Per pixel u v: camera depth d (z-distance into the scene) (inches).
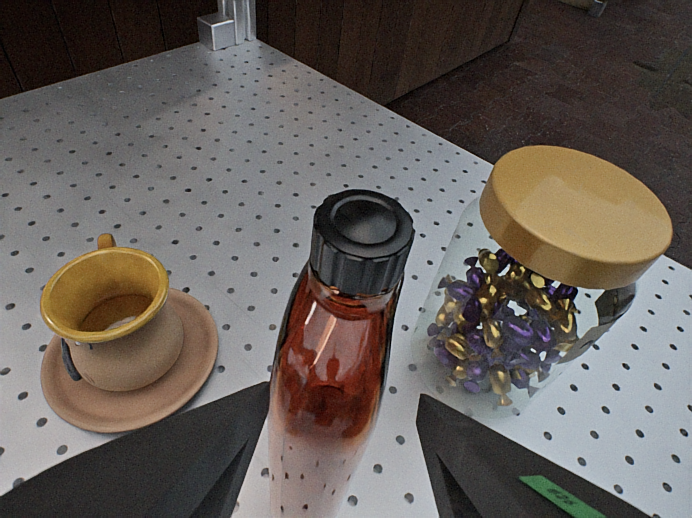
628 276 8.30
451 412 4.27
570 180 9.36
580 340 9.41
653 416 13.31
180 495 2.71
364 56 69.93
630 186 9.49
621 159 80.31
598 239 8.22
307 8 55.55
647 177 77.28
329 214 5.30
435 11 78.16
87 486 2.46
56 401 11.19
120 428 10.88
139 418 11.20
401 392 12.92
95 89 21.74
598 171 9.73
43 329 13.01
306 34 57.89
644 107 95.31
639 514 2.65
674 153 83.70
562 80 100.01
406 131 22.33
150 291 11.06
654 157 81.85
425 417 4.61
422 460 11.71
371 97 78.10
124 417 11.25
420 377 13.31
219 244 15.95
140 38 42.04
